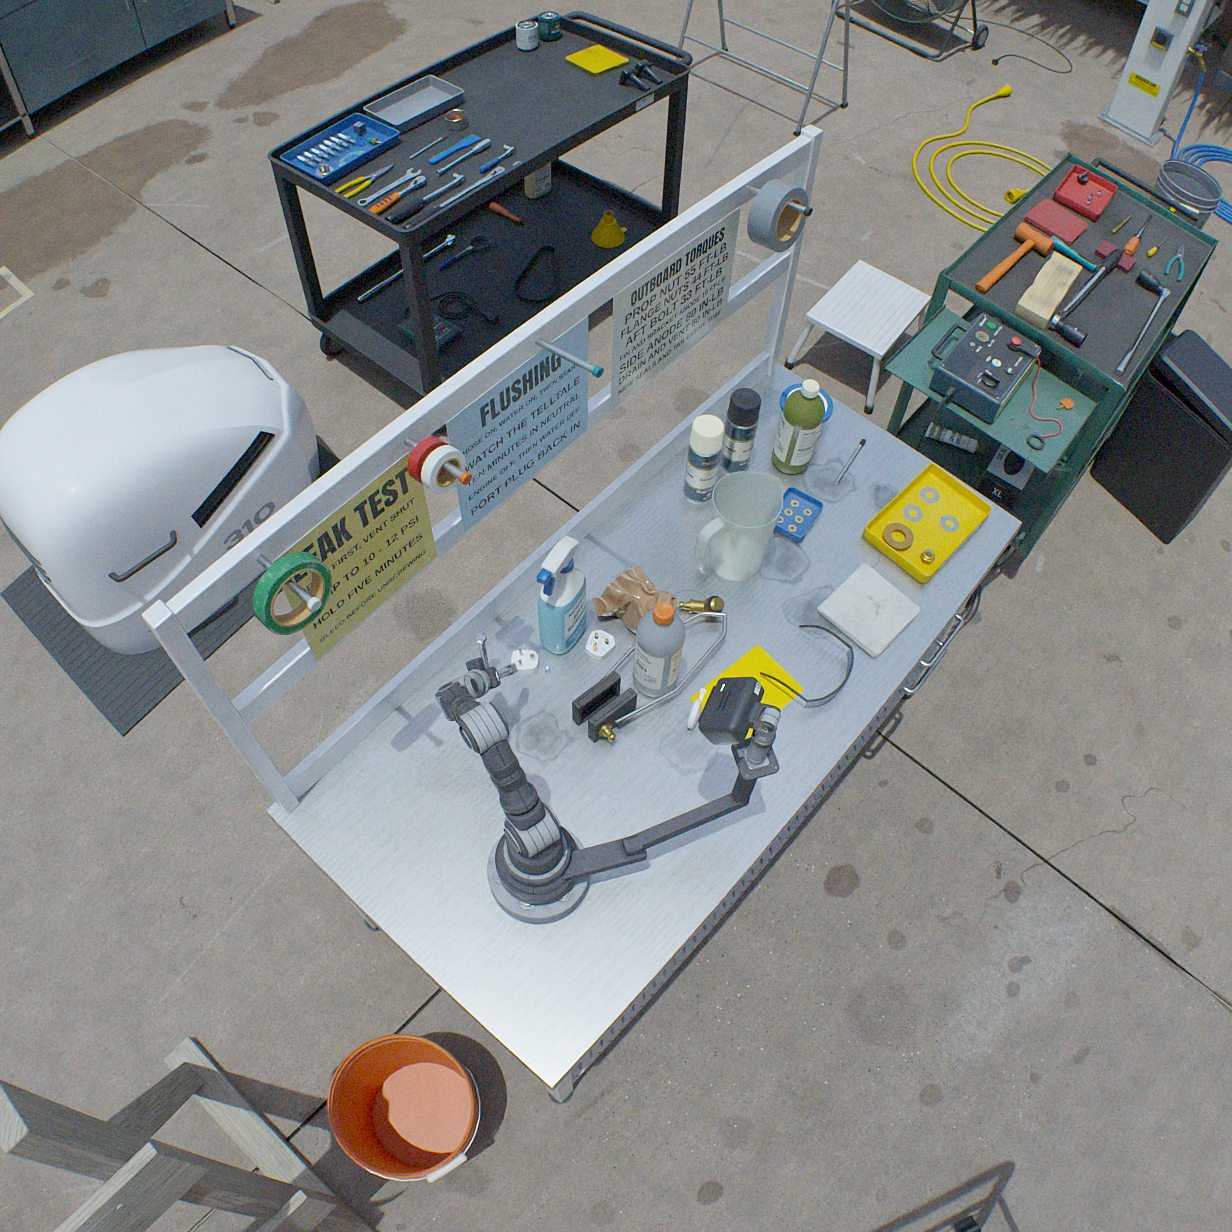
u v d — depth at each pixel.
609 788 1.778
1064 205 2.602
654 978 1.615
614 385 1.737
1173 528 2.968
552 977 1.607
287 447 2.722
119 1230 1.197
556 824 1.458
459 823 1.743
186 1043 2.224
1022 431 2.218
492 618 1.943
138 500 2.379
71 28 4.068
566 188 3.663
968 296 2.355
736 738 1.354
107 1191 1.143
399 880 1.689
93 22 4.138
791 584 1.996
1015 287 2.397
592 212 3.584
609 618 1.954
